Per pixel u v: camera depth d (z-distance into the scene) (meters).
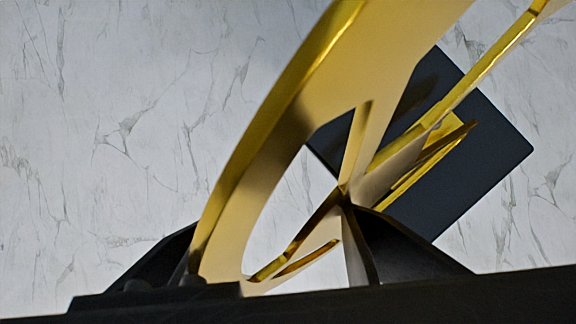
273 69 0.488
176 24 0.486
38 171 0.441
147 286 0.059
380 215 0.105
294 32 0.499
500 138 0.201
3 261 0.422
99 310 0.050
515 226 0.484
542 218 0.489
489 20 0.529
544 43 0.532
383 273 0.114
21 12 0.470
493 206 0.485
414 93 0.204
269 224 0.456
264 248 0.451
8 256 0.423
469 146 0.202
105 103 0.461
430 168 0.190
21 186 0.437
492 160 0.201
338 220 0.124
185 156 0.460
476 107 0.202
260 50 0.491
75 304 0.056
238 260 0.079
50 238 0.431
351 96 0.054
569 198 0.497
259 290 0.123
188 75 0.476
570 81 0.526
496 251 0.476
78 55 0.468
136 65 0.472
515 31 0.099
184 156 0.460
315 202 0.465
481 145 0.202
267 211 0.458
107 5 0.482
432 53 0.204
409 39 0.053
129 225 0.441
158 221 0.445
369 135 0.075
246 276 0.106
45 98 0.456
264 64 0.488
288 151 0.054
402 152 0.110
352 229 0.098
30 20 0.469
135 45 0.476
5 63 0.458
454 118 0.200
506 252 0.477
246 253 0.448
